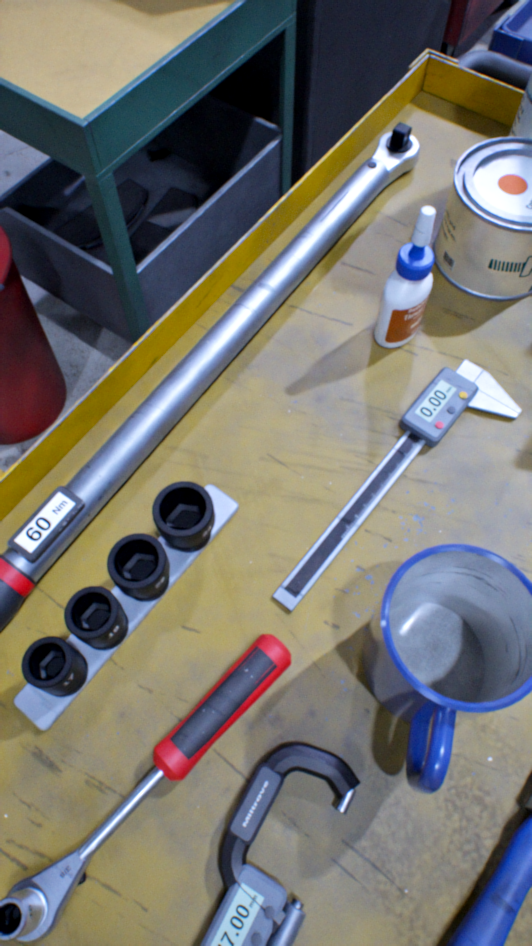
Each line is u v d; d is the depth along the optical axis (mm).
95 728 386
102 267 1150
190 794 370
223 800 369
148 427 446
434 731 306
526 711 389
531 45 696
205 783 373
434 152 613
